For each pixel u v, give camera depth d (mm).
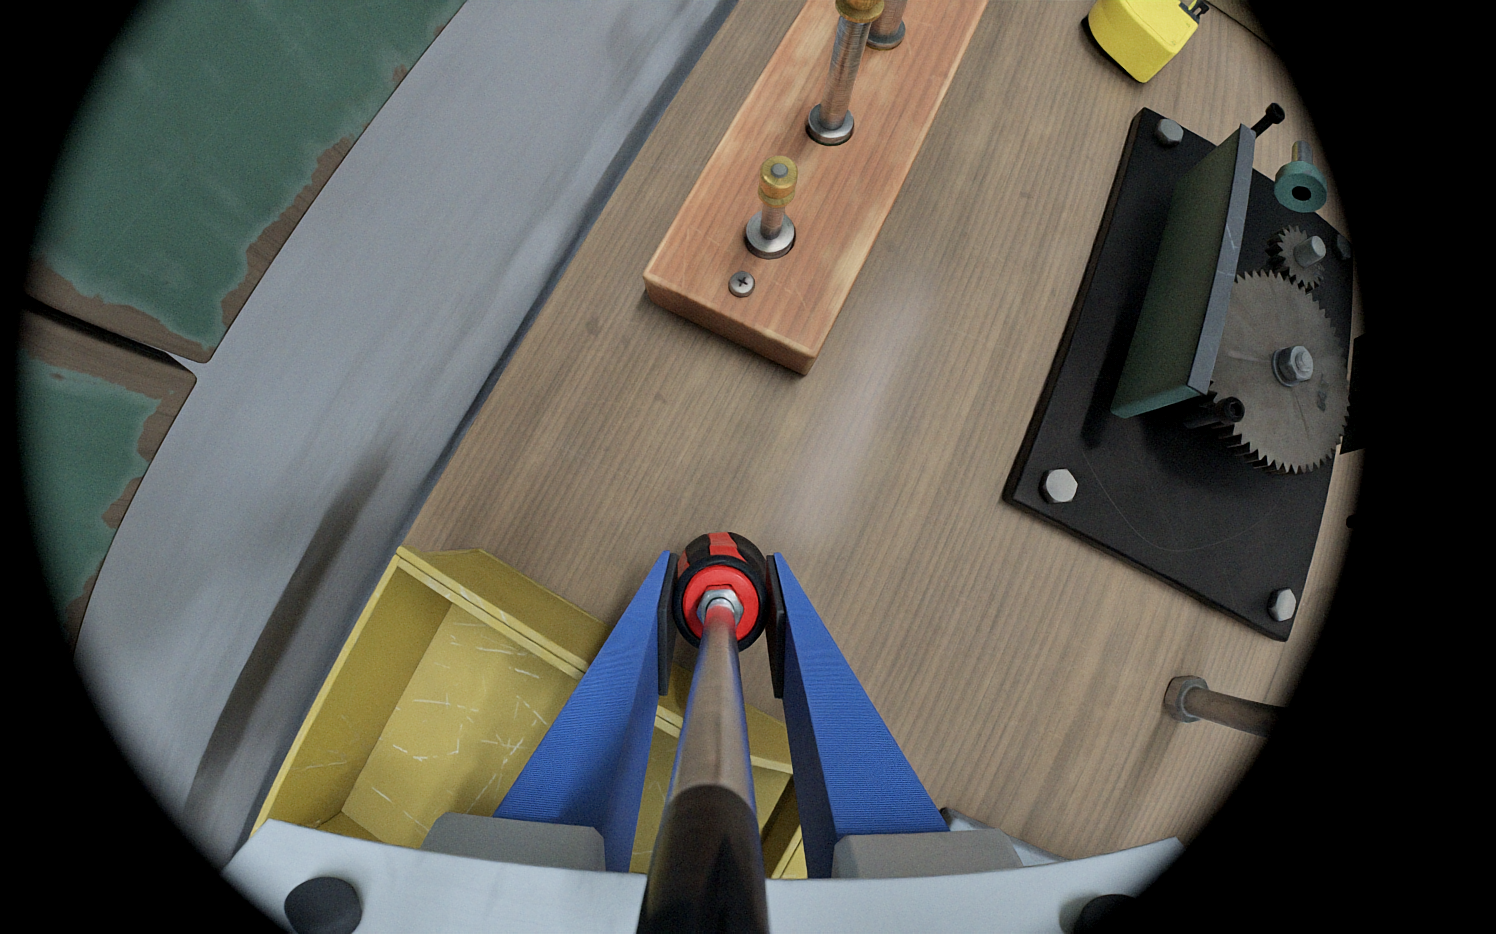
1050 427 235
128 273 78
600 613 238
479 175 197
